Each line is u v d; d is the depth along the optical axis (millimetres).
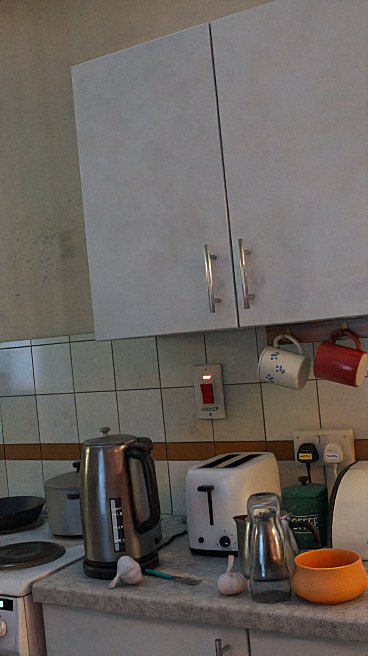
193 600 1412
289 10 1579
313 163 1566
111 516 1584
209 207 1690
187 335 2065
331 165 1547
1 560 1761
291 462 1927
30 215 2337
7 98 2368
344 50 1524
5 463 2416
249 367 1976
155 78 1748
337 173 1541
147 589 1499
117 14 2152
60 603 1558
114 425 2197
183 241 1726
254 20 1620
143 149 1771
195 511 1694
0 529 2064
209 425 2040
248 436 1984
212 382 2016
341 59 1528
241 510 1655
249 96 1632
